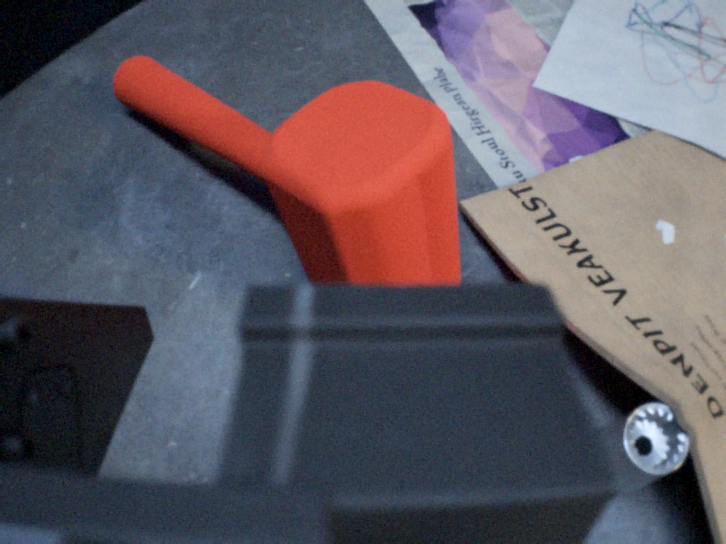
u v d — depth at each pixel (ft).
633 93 1.082
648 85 1.094
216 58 1.237
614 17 1.233
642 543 0.658
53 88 1.255
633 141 1.003
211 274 0.929
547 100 1.087
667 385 0.642
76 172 1.085
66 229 1.007
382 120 0.614
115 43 1.325
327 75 1.170
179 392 0.824
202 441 0.783
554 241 0.868
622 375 0.787
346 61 1.191
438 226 0.672
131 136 1.124
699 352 0.733
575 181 0.955
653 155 0.984
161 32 1.325
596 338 0.710
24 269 0.966
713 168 0.963
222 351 0.855
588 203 0.923
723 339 0.764
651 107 1.054
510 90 1.107
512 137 1.039
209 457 0.770
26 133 1.174
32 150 1.139
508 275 0.889
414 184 0.582
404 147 0.580
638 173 0.964
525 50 1.175
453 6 1.282
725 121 1.018
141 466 0.766
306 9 1.316
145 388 0.830
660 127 1.018
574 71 1.127
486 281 0.886
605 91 1.090
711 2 1.284
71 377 0.306
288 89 1.155
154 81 1.005
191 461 0.768
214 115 0.901
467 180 0.994
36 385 0.266
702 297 0.815
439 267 0.734
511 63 1.152
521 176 0.989
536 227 0.889
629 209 0.919
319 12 1.304
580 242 0.869
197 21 1.333
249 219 0.982
